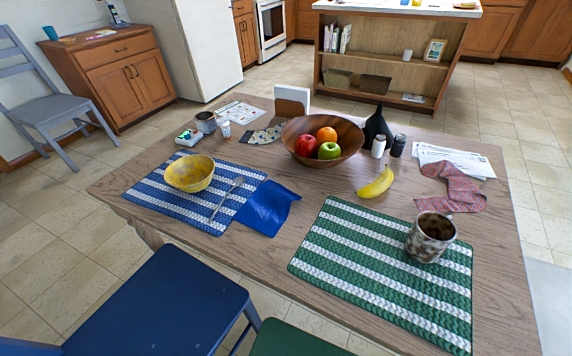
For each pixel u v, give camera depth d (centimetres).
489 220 63.4
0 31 170.2
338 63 270.3
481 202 67.6
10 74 179.0
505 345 43.6
